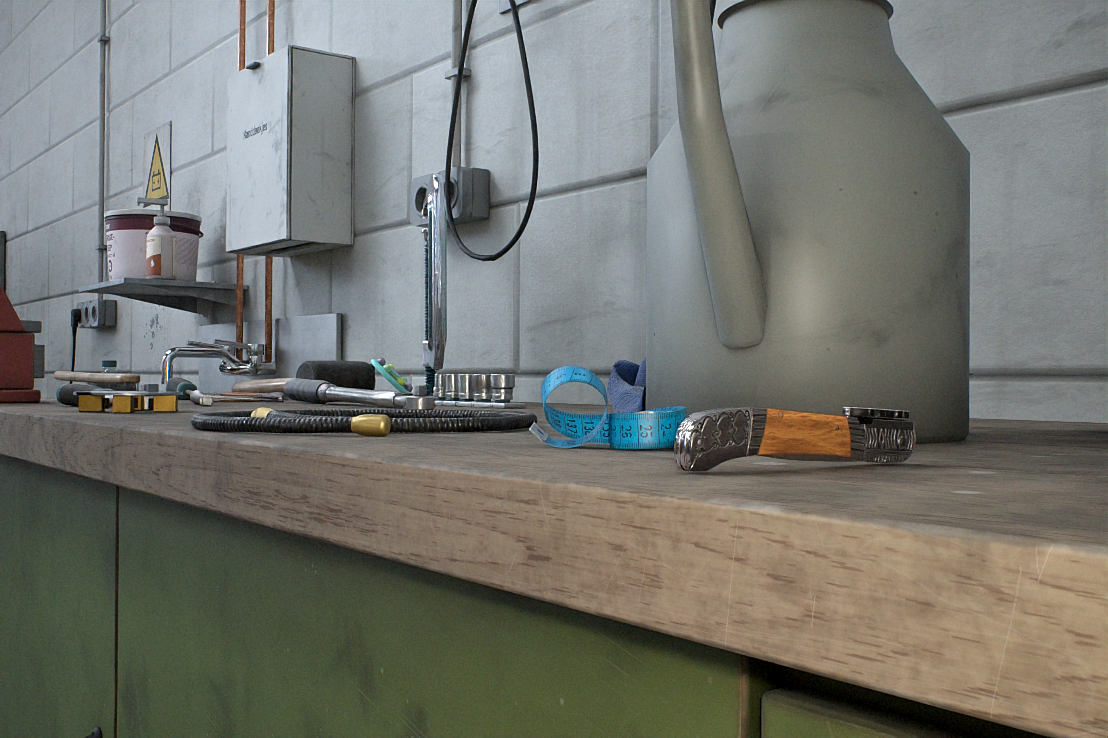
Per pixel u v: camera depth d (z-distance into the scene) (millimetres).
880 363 611
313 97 1980
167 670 862
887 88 636
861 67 641
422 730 562
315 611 659
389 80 1937
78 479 1067
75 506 1074
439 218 1454
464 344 1735
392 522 489
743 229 597
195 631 815
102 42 3244
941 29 1075
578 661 464
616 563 370
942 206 630
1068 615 249
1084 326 962
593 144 1490
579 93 1515
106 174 3258
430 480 464
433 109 1815
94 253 3347
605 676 450
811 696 379
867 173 610
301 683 673
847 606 296
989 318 1032
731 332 619
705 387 638
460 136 1731
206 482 666
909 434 470
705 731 405
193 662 818
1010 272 1016
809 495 344
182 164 2750
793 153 613
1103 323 949
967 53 1053
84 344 3423
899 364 614
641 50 1416
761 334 617
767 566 318
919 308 619
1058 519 289
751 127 626
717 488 365
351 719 622
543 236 1576
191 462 687
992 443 630
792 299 613
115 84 3198
